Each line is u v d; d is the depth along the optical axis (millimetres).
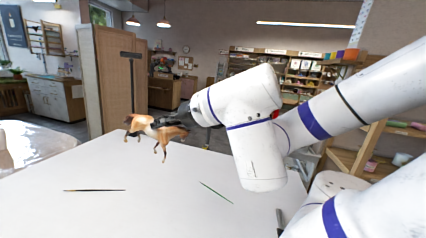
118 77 2082
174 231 531
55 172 726
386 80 258
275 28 5028
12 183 643
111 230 512
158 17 5933
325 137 348
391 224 174
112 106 2132
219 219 592
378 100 267
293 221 325
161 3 5770
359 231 191
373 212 193
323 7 4578
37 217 526
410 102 251
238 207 653
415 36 977
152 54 6390
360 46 1060
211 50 5732
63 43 3094
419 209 159
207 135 2257
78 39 1995
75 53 2996
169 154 970
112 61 1983
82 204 588
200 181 774
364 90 278
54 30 2933
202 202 657
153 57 6220
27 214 531
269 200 707
